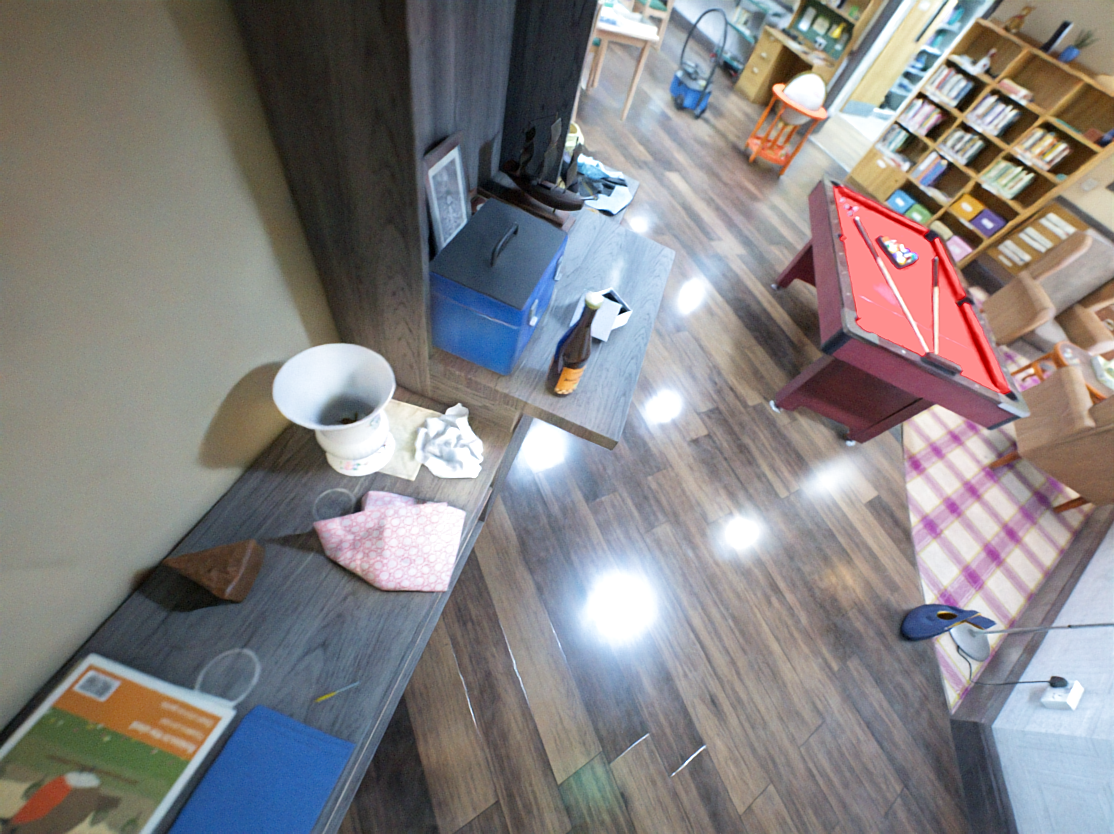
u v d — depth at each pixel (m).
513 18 0.930
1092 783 1.384
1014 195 4.200
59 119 0.336
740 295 3.171
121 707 0.528
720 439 2.308
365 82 0.431
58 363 0.404
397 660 0.648
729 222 3.782
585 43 0.931
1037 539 2.647
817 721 1.647
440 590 0.709
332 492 0.751
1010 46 4.132
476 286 0.667
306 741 0.565
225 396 0.621
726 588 1.838
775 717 1.609
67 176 0.354
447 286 0.668
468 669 1.401
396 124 0.456
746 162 4.725
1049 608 2.192
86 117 0.350
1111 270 3.420
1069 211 4.086
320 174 0.537
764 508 2.140
